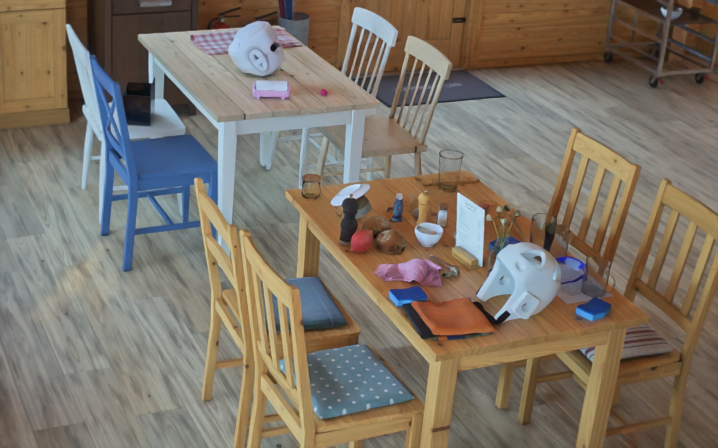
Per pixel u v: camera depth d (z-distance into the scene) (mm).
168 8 6887
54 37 6731
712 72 8434
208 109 5228
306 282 4417
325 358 3957
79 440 4279
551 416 4639
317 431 3684
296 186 6405
